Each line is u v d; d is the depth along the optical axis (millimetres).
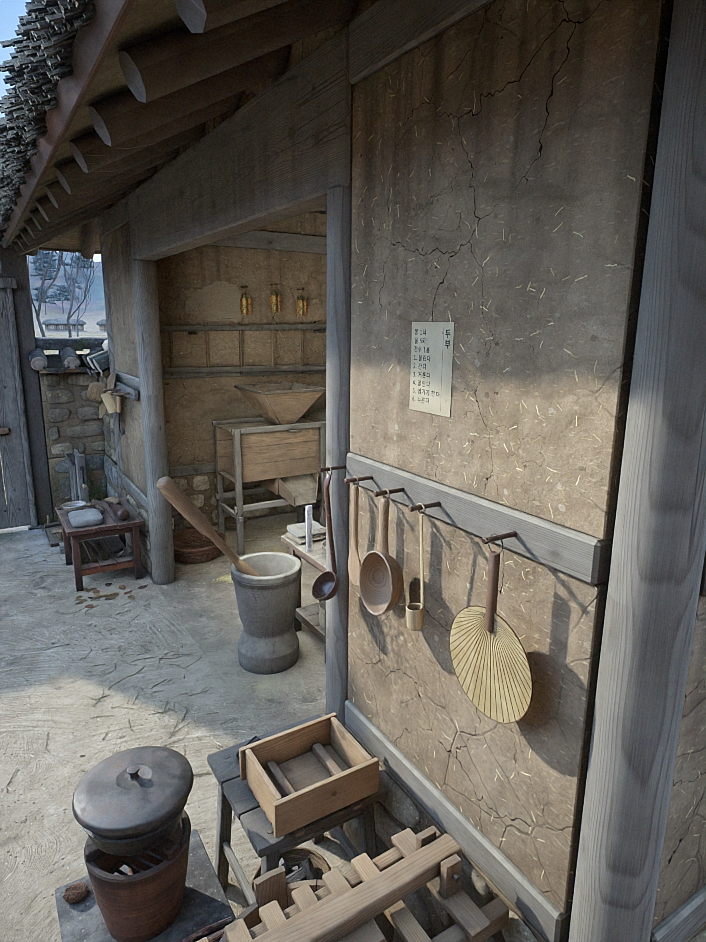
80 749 2640
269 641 3198
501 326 1269
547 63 1104
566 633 1210
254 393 4818
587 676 1177
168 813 1493
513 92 1177
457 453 1431
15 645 3476
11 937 1834
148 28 1331
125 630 3658
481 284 1305
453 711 1553
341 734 1827
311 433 5049
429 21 1332
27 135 1926
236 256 5200
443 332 1425
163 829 1516
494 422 1317
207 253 5066
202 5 1016
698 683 1161
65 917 1640
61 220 3474
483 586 1404
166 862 1537
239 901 1955
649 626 1037
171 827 1542
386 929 1403
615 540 1085
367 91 1578
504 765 1410
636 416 1002
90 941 1578
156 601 4040
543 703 1284
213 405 5347
